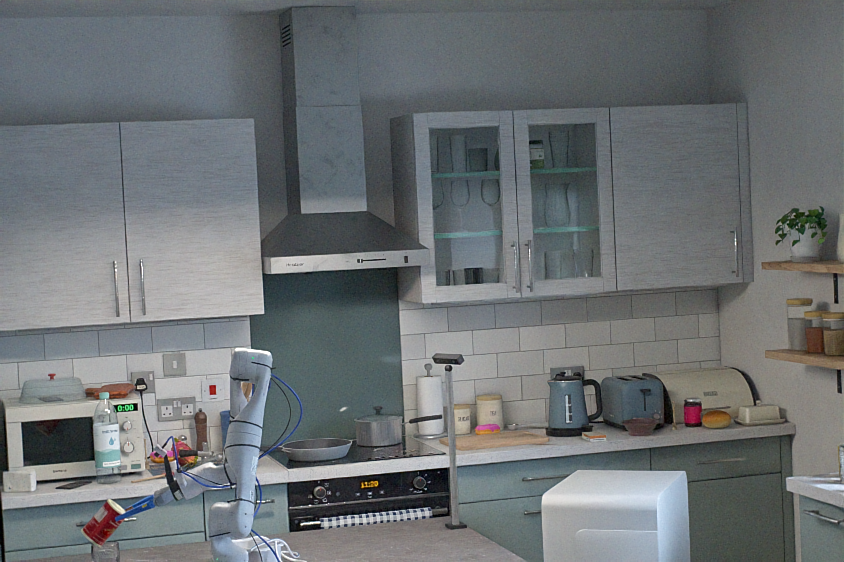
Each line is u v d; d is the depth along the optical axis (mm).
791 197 6142
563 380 6160
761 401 6466
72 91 6008
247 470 4232
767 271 6356
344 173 6057
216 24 6153
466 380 6470
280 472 5642
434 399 6291
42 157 5661
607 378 6389
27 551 5442
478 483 5890
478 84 6456
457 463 5825
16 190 5640
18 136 5636
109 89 6046
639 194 6308
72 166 5691
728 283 6681
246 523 4196
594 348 6620
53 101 5990
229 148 5847
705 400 6395
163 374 6124
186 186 5807
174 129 5789
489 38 6464
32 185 5655
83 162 5702
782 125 6175
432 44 6397
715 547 6169
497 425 6298
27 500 5400
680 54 6701
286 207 6250
